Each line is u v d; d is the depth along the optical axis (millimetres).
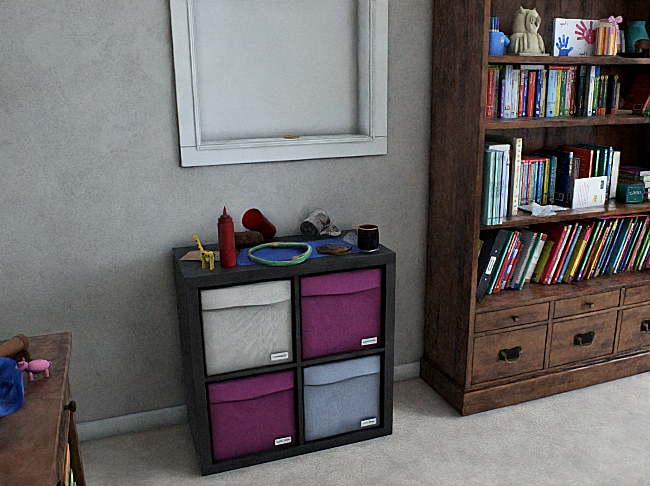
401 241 2657
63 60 2025
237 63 2333
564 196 2651
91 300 2260
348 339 2238
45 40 1990
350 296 2195
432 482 2101
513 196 2456
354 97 2532
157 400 2452
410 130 2538
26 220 2111
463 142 2321
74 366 2300
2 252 2109
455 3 2265
